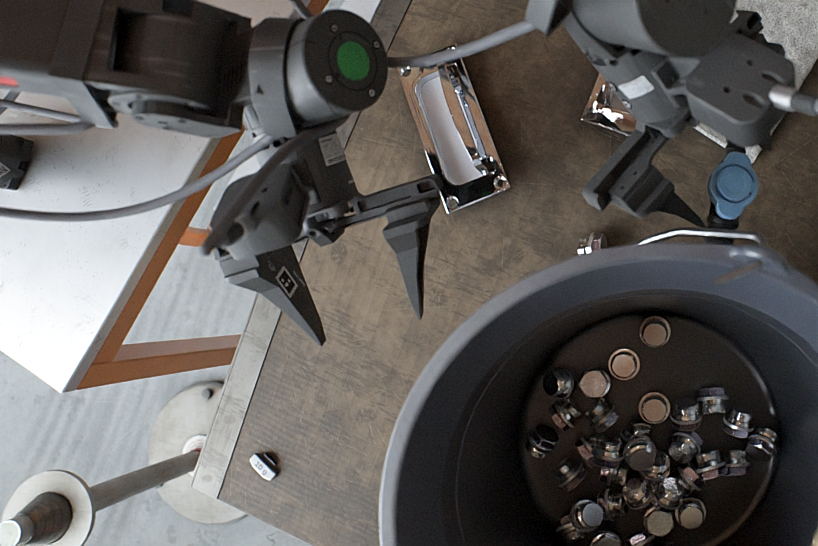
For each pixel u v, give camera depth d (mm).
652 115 388
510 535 452
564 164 583
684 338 556
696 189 580
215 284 1400
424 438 340
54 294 539
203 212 1426
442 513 358
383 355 555
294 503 533
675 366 553
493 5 606
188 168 559
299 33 334
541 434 520
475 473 423
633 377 551
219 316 1388
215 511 1284
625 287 372
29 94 570
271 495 533
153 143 563
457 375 346
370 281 565
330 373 552
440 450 356
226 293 1397
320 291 563
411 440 330
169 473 1149
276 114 351
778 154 585
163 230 559
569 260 342
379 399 549
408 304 562
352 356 554
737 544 510
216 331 1383
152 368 638
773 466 537
